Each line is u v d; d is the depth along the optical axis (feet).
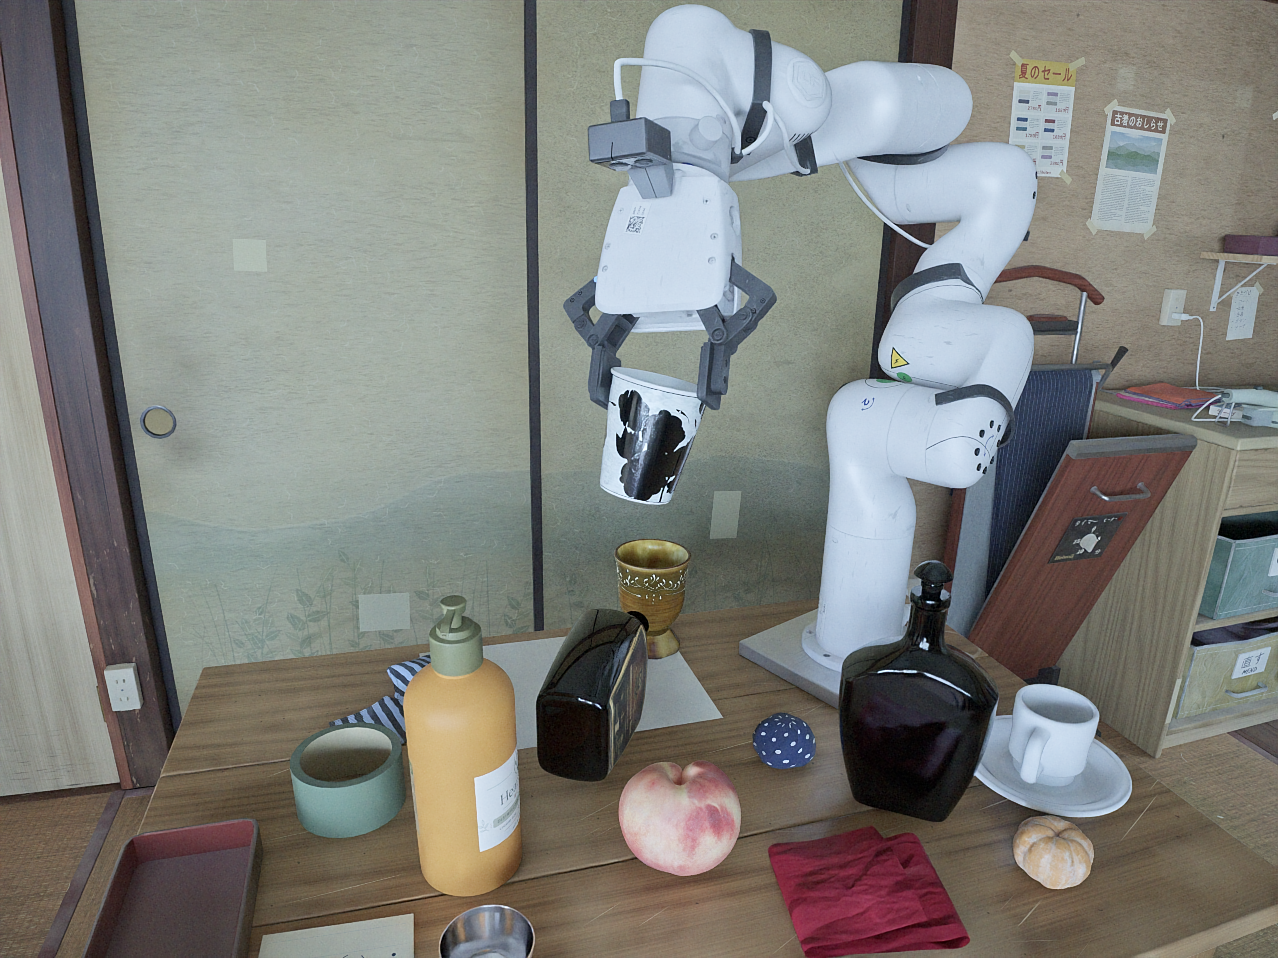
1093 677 6.755
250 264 5.044
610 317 1.938
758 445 6.315
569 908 1.941
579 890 1.997
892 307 2.978
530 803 2.305
